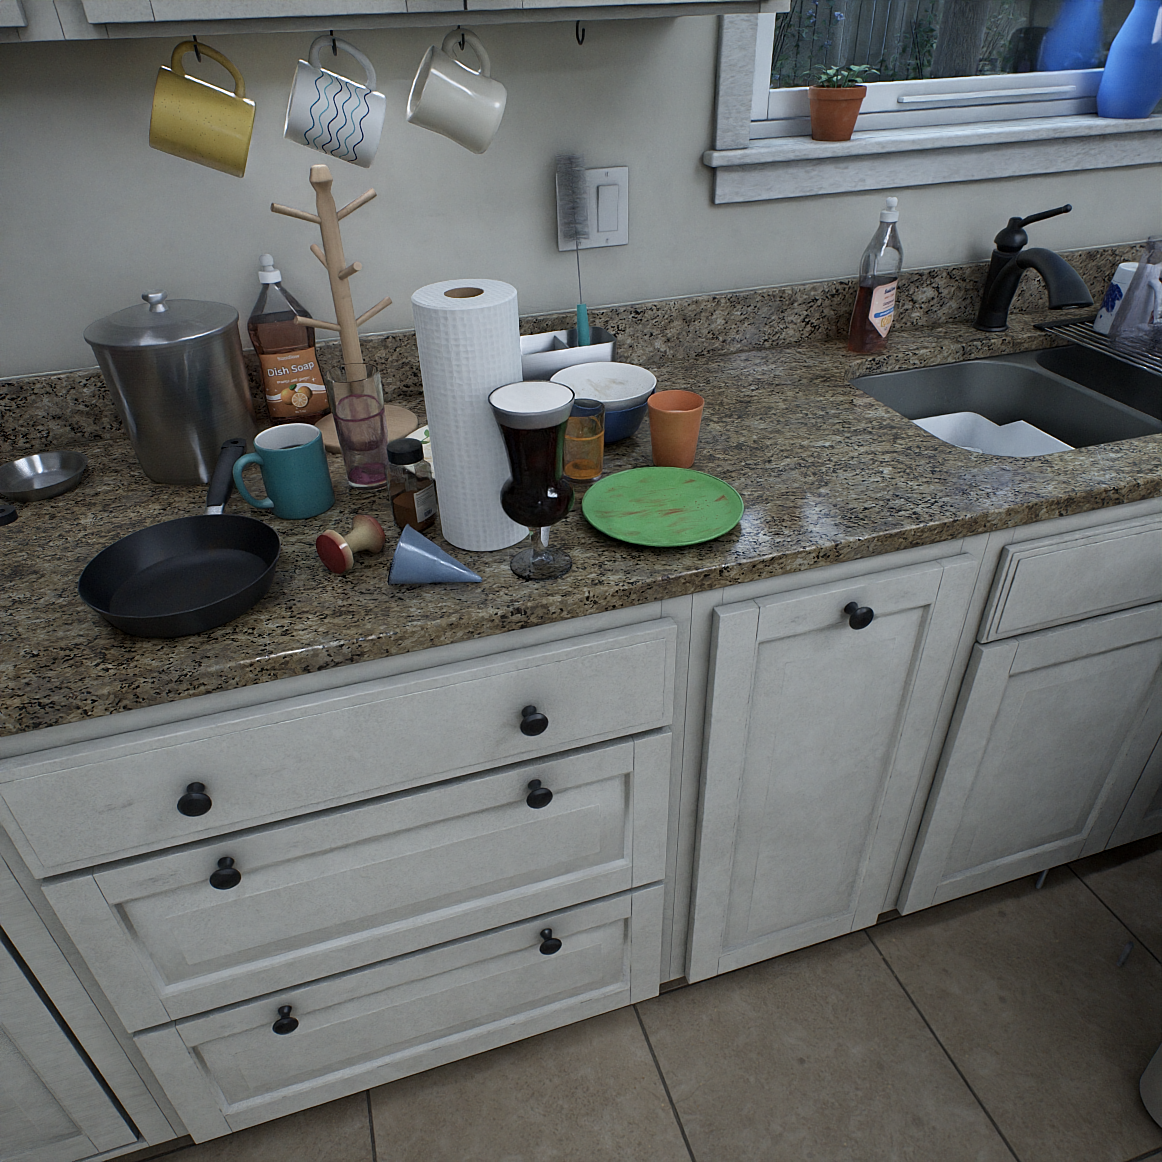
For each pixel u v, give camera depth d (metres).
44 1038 1.038
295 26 0.848
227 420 1.131
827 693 1.100
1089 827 1.516
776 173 1.374
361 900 1.045
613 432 1.185
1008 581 1.094
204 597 0.917
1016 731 1.279
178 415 1.090
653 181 1.337
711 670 1.026
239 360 1.132
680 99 1.284
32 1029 1.024
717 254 1.432
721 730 1.075
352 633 0.865
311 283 1.268
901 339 1.552
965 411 1.594
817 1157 1.275
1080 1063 1.376
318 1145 1.308
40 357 1.213
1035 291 1.642
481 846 1.058
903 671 1.132
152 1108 1.172
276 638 0.861
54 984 0.993
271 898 0.997
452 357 0.857
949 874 1.467
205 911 0.976
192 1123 1.185
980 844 1.429
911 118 1.484
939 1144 1.285
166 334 1.042
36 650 0.856
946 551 1.052
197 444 1.120
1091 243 1.646
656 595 0.943
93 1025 1.049
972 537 1.052
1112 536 1.108
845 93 1.326
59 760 0.811
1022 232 1.486
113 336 1.041
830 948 1.555
